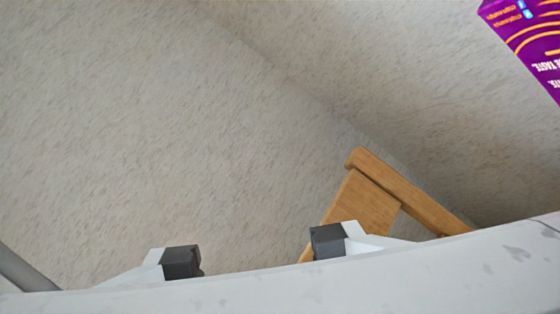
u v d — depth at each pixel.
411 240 0.827
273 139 0.790
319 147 0.817
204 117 0.758
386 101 0.759
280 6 0.712
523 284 0.068
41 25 0.704
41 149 0.650
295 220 0.760
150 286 0.091
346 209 0.635
